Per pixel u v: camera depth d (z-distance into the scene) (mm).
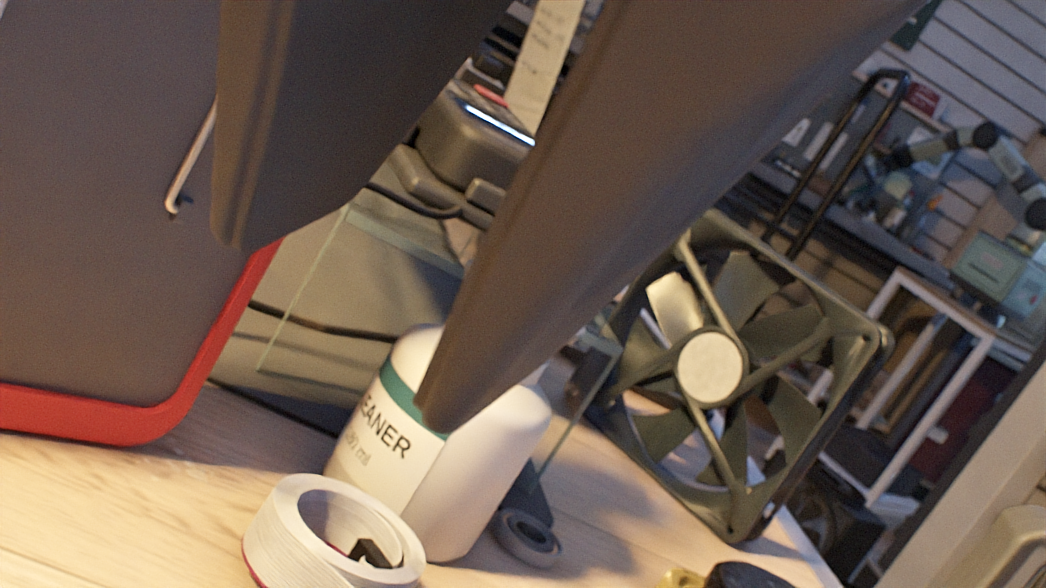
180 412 412
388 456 442
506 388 78
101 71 338
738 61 53
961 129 4264
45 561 337
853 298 5043
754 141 79
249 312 570
